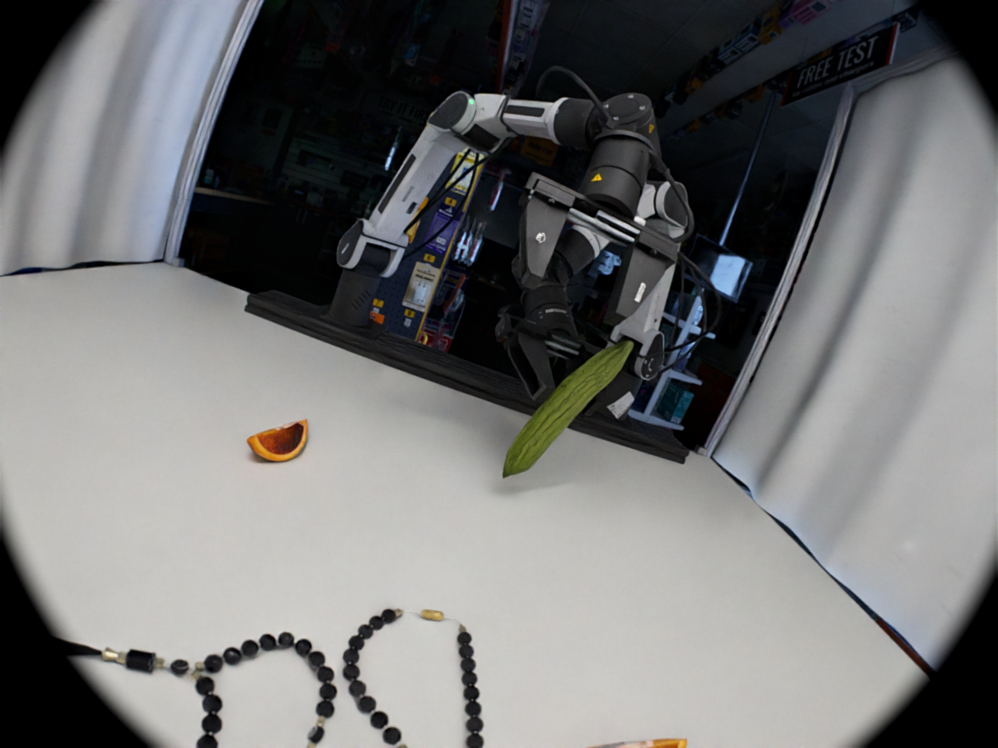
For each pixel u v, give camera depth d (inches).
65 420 9.79
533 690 8.63
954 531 14.34
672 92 102.46
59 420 9.63
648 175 210.34
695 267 21.44
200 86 24.95
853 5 45.75
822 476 23.82
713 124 125.60
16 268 15.87
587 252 23.18
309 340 26.06
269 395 17.50
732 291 97.22
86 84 16.05
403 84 177.89
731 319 206.92
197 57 23.27
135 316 18.26
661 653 11.02
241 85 186.04
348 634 8.42
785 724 8.83
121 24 16.07
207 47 23.61
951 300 17.95
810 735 8.47
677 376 104.72
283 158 203.18
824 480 23.54
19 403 9.15
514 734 7.29
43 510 6.92
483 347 204.32
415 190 25.06
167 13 19.08
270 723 5.68
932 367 18.08
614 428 28.85
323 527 11.55
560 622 11.30
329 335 26.89
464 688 8.12
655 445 29.80
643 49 100.58
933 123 20.40
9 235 14.55
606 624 11.75
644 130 15.25
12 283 14.65
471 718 7.14
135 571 7.12
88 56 15.39
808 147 108.69
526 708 8.05
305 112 192.43
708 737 8.14
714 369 176.61
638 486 23.56
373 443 17.52
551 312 19.82
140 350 15.67
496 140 22.67
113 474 9.18
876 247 24.04
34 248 16.95
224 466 11.96
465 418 24.14
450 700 7.69
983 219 16.55
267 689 6.30
